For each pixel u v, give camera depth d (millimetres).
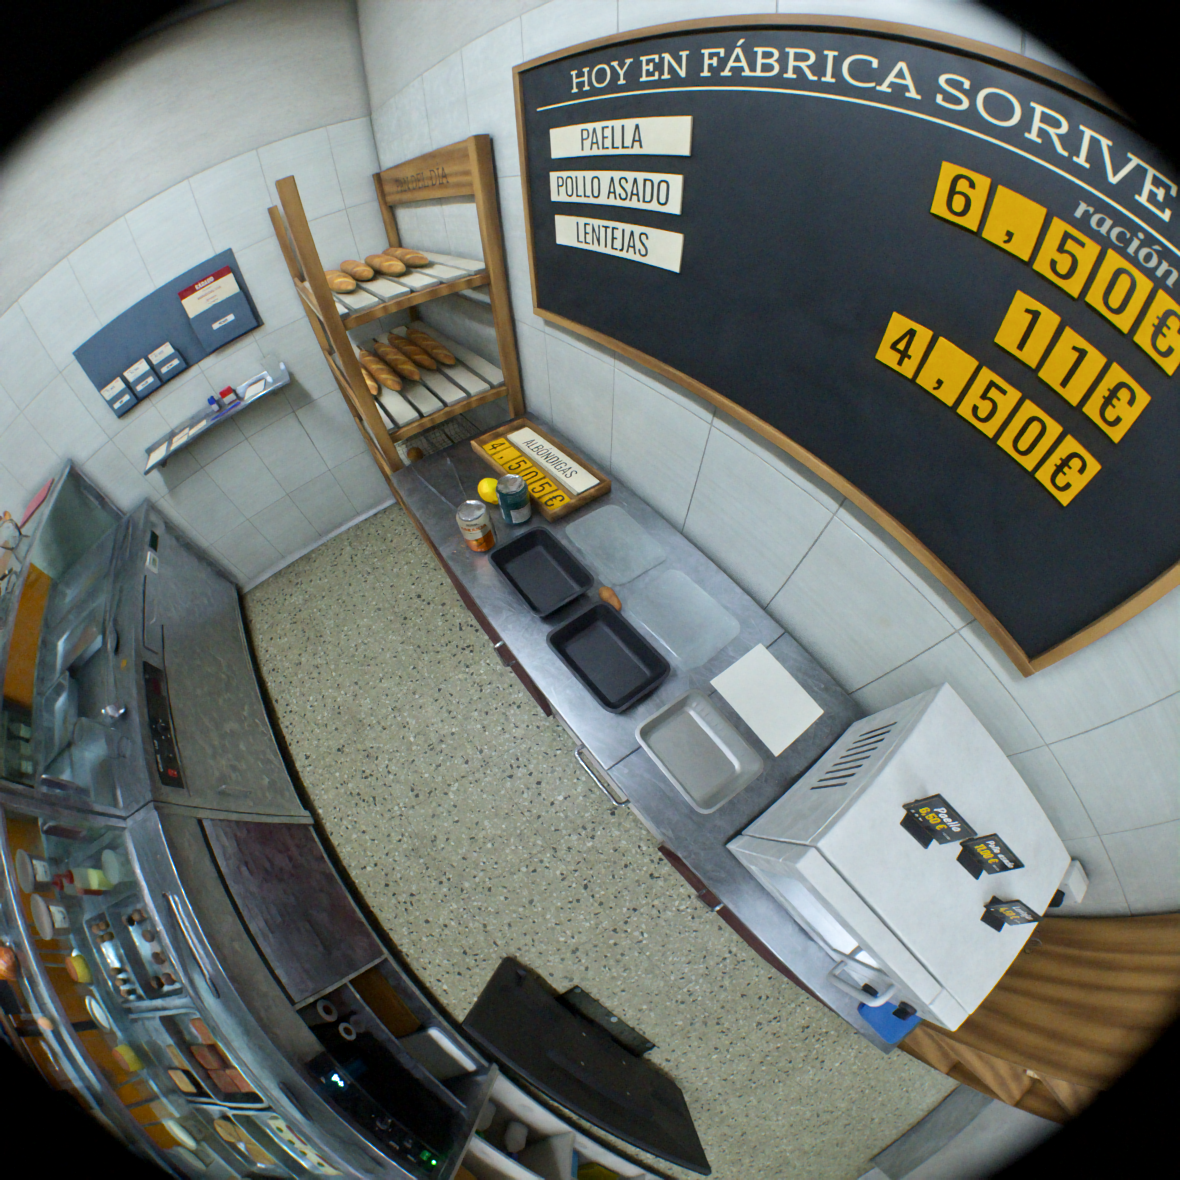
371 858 1251
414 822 1340
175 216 484
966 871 286
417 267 829
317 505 1886
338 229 937
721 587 813
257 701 1419
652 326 559
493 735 1527
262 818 964
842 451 437
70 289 364
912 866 307
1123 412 119
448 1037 774
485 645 1726
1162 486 108
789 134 187
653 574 832
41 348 406
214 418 1107
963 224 145
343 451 1762
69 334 478
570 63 217
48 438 636
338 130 575
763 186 263
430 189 687
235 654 1472
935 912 267
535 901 1192
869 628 575
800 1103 529
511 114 375
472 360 1149
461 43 231
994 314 185
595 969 1041
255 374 1195
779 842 418
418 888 1201
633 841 1308
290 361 1259
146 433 1001
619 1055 735
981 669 405
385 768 1448
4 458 483
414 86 390
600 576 832
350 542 2043
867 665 616
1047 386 180
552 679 723
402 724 1545
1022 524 272
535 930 1130
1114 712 213
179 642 1073
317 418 1542
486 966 1042
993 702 400
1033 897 231
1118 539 171
